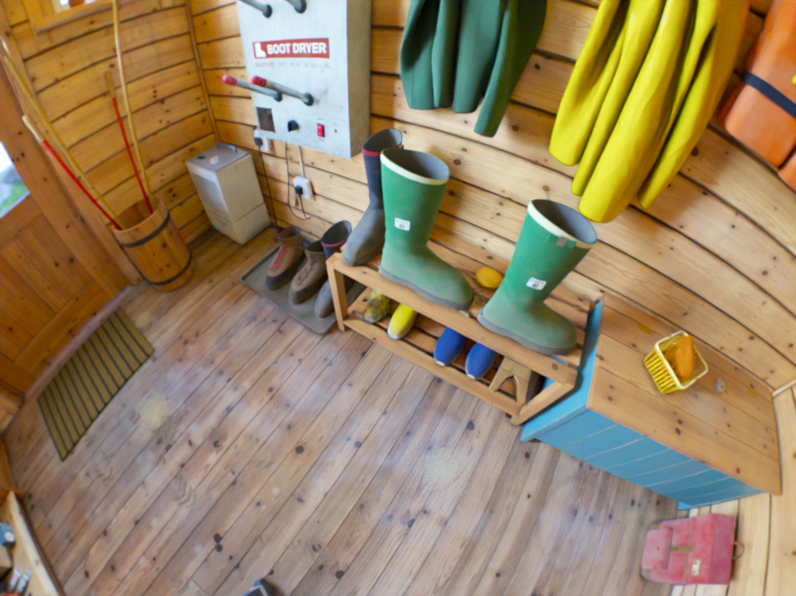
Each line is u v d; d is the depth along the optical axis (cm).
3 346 64.1
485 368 97.6
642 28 28.6
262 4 57.4
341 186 115.0
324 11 55.8
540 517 76.4
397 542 72.1
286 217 152.9
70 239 87.5
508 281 62.4
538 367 70.0
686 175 48.5
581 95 48.6
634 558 62.1
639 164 46.1
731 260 50.6
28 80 40.3
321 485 81.9
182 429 86.9
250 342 113.2
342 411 98.7
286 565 64.2
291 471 83.8
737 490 46.1
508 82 56.1
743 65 25.1
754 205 39.6
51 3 32.0
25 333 75.1
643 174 49.1
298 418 95.6
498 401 95.3
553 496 80.7
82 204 84.6
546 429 79.2
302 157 114.5
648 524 69.3
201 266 138.3
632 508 74.4
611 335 69.8
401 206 62.2
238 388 100.2
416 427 96.7
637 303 78.6
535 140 65.7
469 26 45.5
